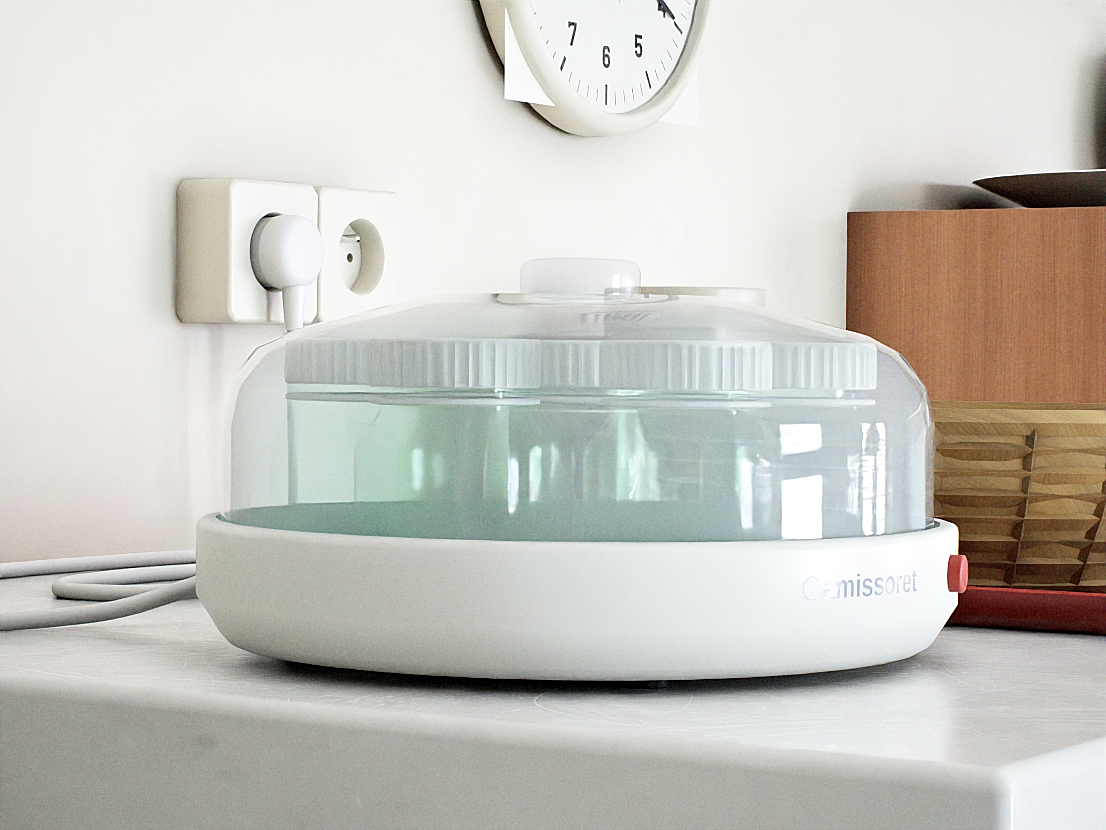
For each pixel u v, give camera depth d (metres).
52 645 0.943
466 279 1.657
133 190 1.412
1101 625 1.005
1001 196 2.187
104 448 1.397
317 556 0.835
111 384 1.401
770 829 0.711
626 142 1.804
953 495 1.068
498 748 0.757
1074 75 2.411
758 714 0.780
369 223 1.520
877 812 0.695
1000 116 2.284
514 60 1.653
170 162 1.435
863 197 2.083
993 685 0.854
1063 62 2.390
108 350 1.399
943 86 2.194
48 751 0.846
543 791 0.749
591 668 0.816
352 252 1.531
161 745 0.822
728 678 0.866
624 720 0.765
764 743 0.722
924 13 2.164
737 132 1.924
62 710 0.843
